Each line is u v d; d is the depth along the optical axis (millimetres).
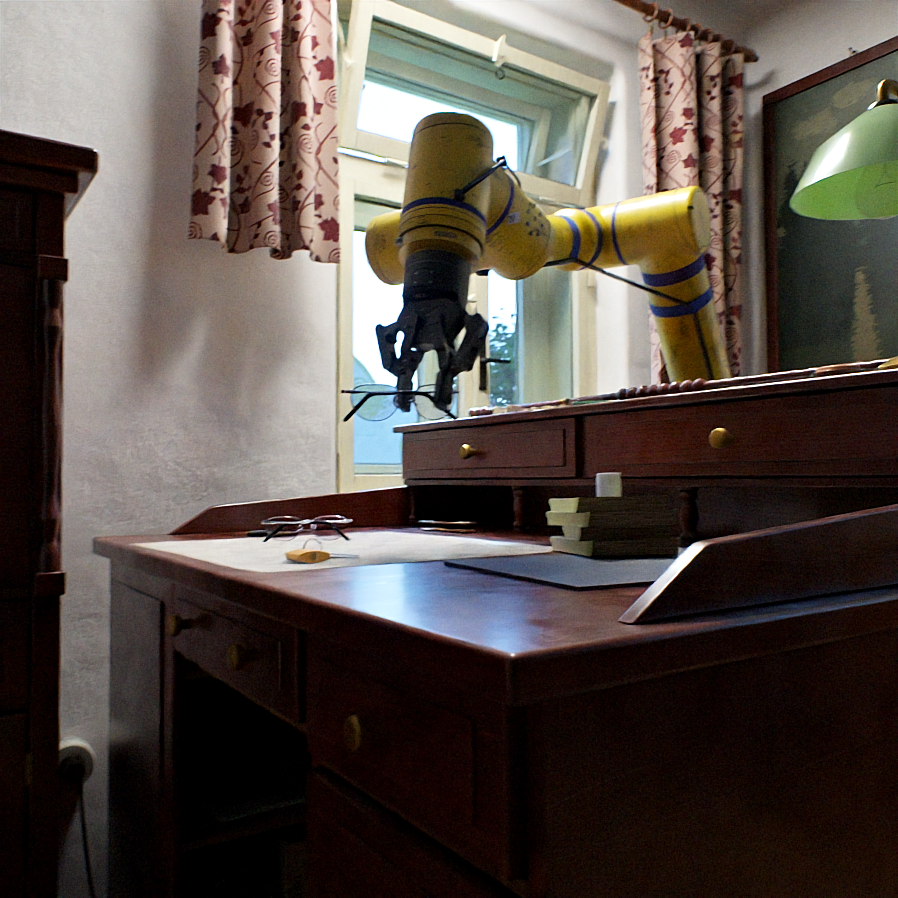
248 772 1323
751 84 2675
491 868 498
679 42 2287
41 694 1056
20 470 1054
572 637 493
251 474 1690
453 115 914
